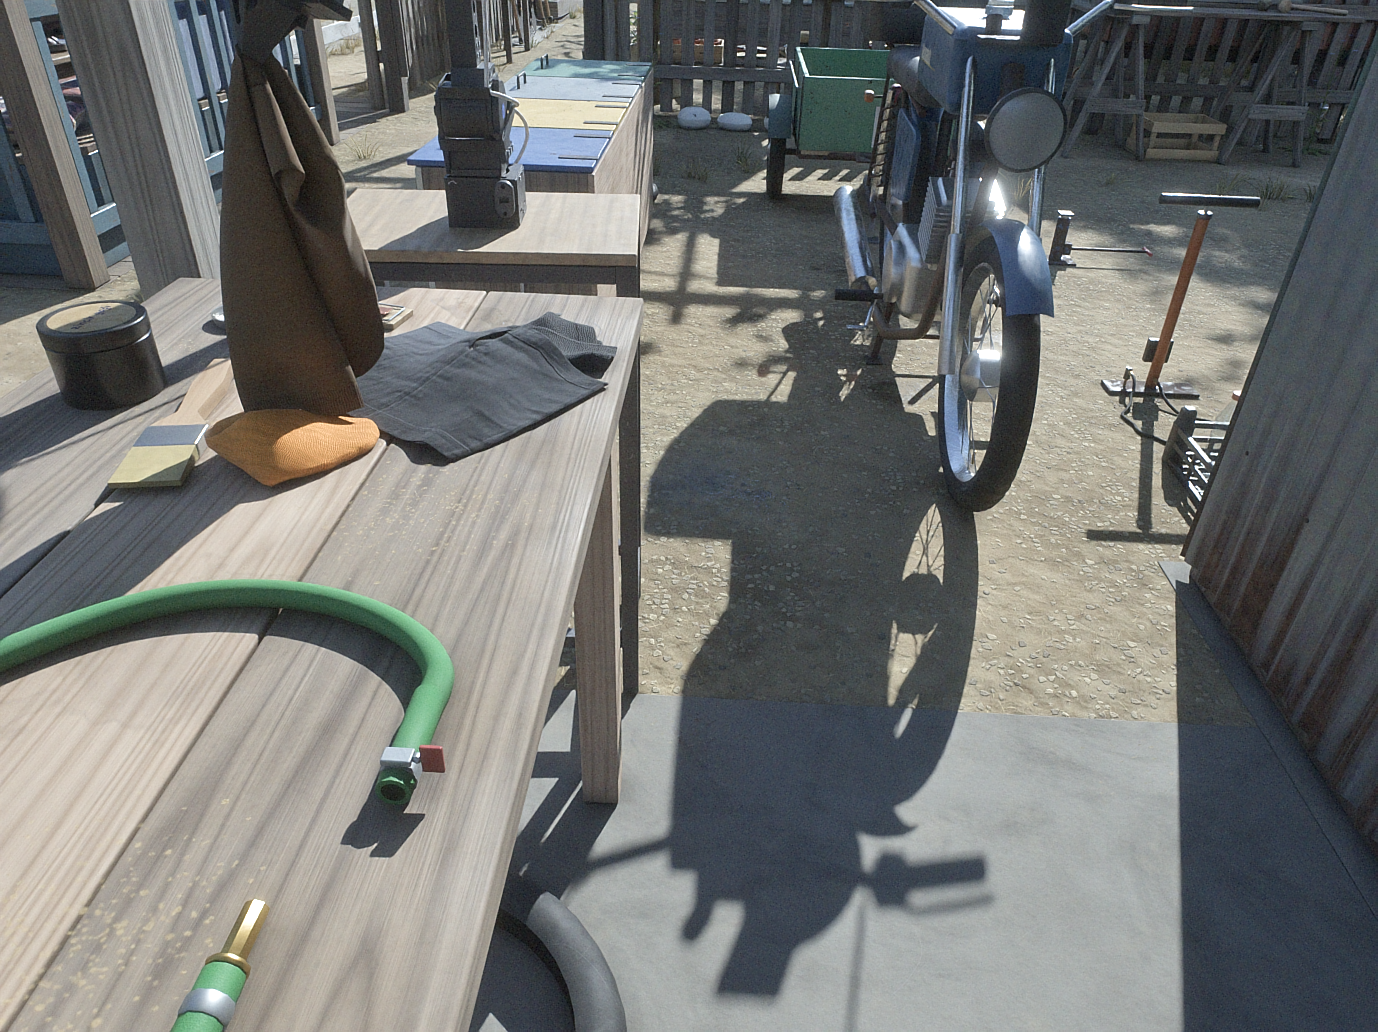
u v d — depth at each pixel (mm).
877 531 2125
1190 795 1514
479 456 798
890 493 2262
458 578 657
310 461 759
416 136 5301
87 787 498
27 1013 398
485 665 584
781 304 3287
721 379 2766
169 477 736
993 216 2320
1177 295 2620
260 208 712
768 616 1863
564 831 1421
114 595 630
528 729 542
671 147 5256
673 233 3934
